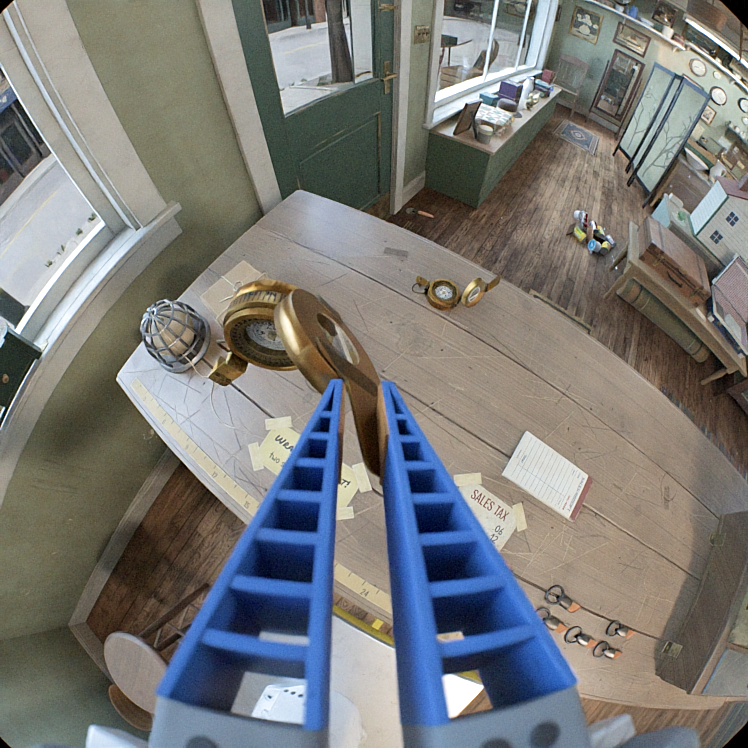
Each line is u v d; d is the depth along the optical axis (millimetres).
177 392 522
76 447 750
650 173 1863
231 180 818
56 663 519
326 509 55
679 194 1780
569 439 468
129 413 946
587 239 1843
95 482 884
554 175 2218
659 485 416
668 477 419
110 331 728
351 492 453
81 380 692
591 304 1651
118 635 511
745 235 784
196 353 533
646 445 450
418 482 70
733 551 262
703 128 1681
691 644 214
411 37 878
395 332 552
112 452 929
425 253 621
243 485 460
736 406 1312
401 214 1938
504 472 447
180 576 1146
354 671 321
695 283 1061
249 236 663
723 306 1129
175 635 867
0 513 453
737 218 772
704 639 192
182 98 487
